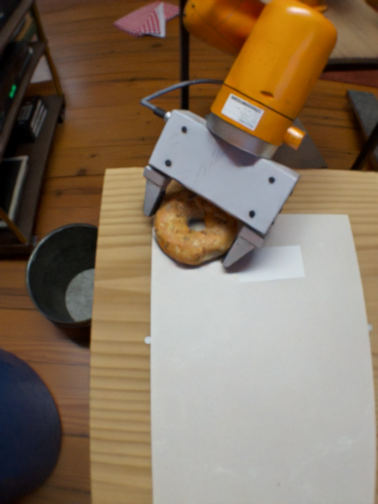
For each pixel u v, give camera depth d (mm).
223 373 342
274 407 327
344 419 318
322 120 1475
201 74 1583
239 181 332
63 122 1450
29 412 749
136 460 303
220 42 329
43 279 996
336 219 416
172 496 286
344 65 570
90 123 1444
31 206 1122
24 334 1071
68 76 1588
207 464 302
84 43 1715
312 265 391
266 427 318
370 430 311
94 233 994
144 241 402
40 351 1050
